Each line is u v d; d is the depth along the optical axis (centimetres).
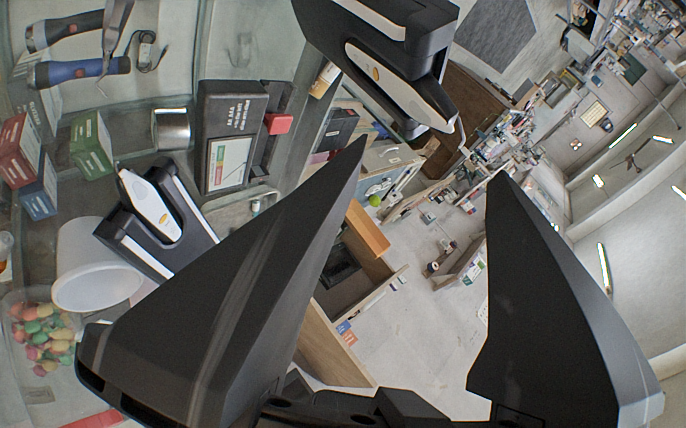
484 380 6.7
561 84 519.0
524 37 250.8
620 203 276.5
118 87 41.4
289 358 6.9
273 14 86.7
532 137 623.3
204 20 43.4
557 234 5.7
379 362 106.6
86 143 23.1
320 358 80.3
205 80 14.4
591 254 272.7
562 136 721.6
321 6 11.3
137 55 39.5
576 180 565.8
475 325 146.1
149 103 49.0
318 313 67.1
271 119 19.1
